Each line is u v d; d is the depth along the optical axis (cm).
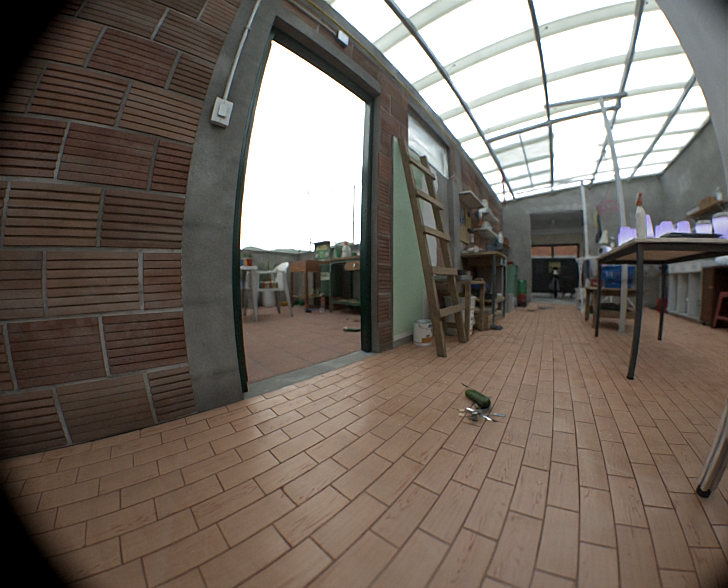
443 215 244.2
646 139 236.0
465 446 64.3
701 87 23.2
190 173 66.5
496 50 148.2
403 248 182.3
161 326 62.0
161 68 47.4
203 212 72.7
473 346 177.1
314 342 188.0
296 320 291.0
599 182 406.2
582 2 86.7
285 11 80.6
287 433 68.4
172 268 65.2
